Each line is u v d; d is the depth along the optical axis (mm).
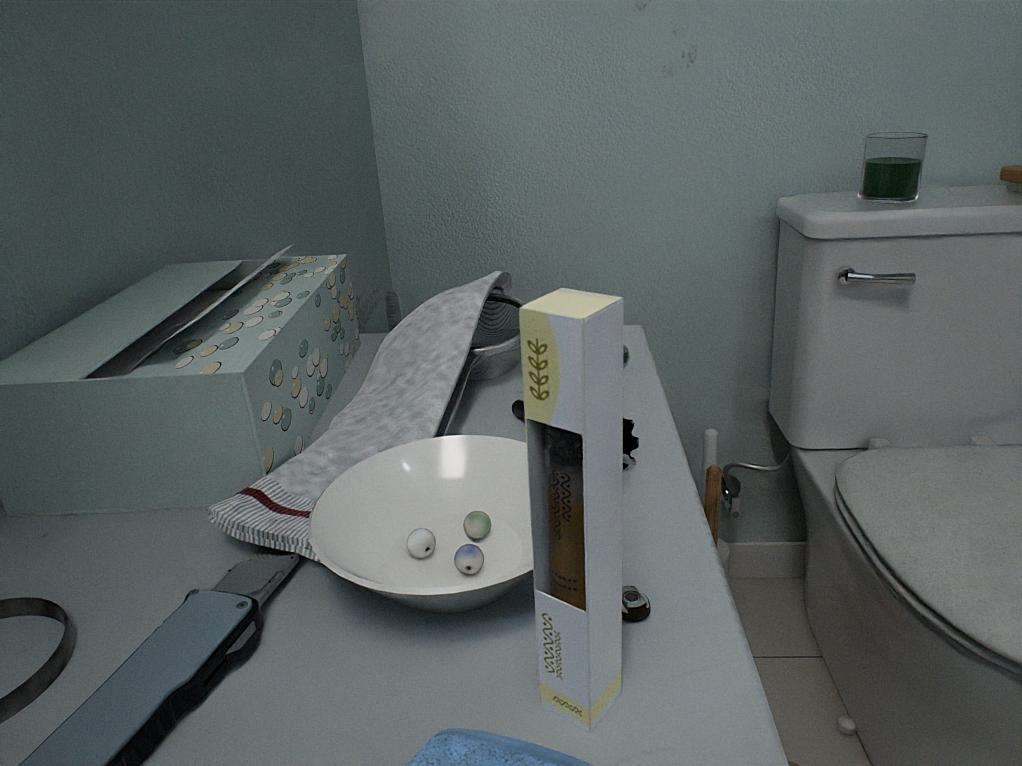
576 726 223
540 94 1132
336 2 991
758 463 1375
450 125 1157
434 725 226
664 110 1133
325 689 242
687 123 1139
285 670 250
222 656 246
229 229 650
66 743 212
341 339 491
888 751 1012
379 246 1186
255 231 705
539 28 1095
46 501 346
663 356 1297
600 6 1080
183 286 460
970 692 782
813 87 1111
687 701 229
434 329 453
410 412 393
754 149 1150
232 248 654
